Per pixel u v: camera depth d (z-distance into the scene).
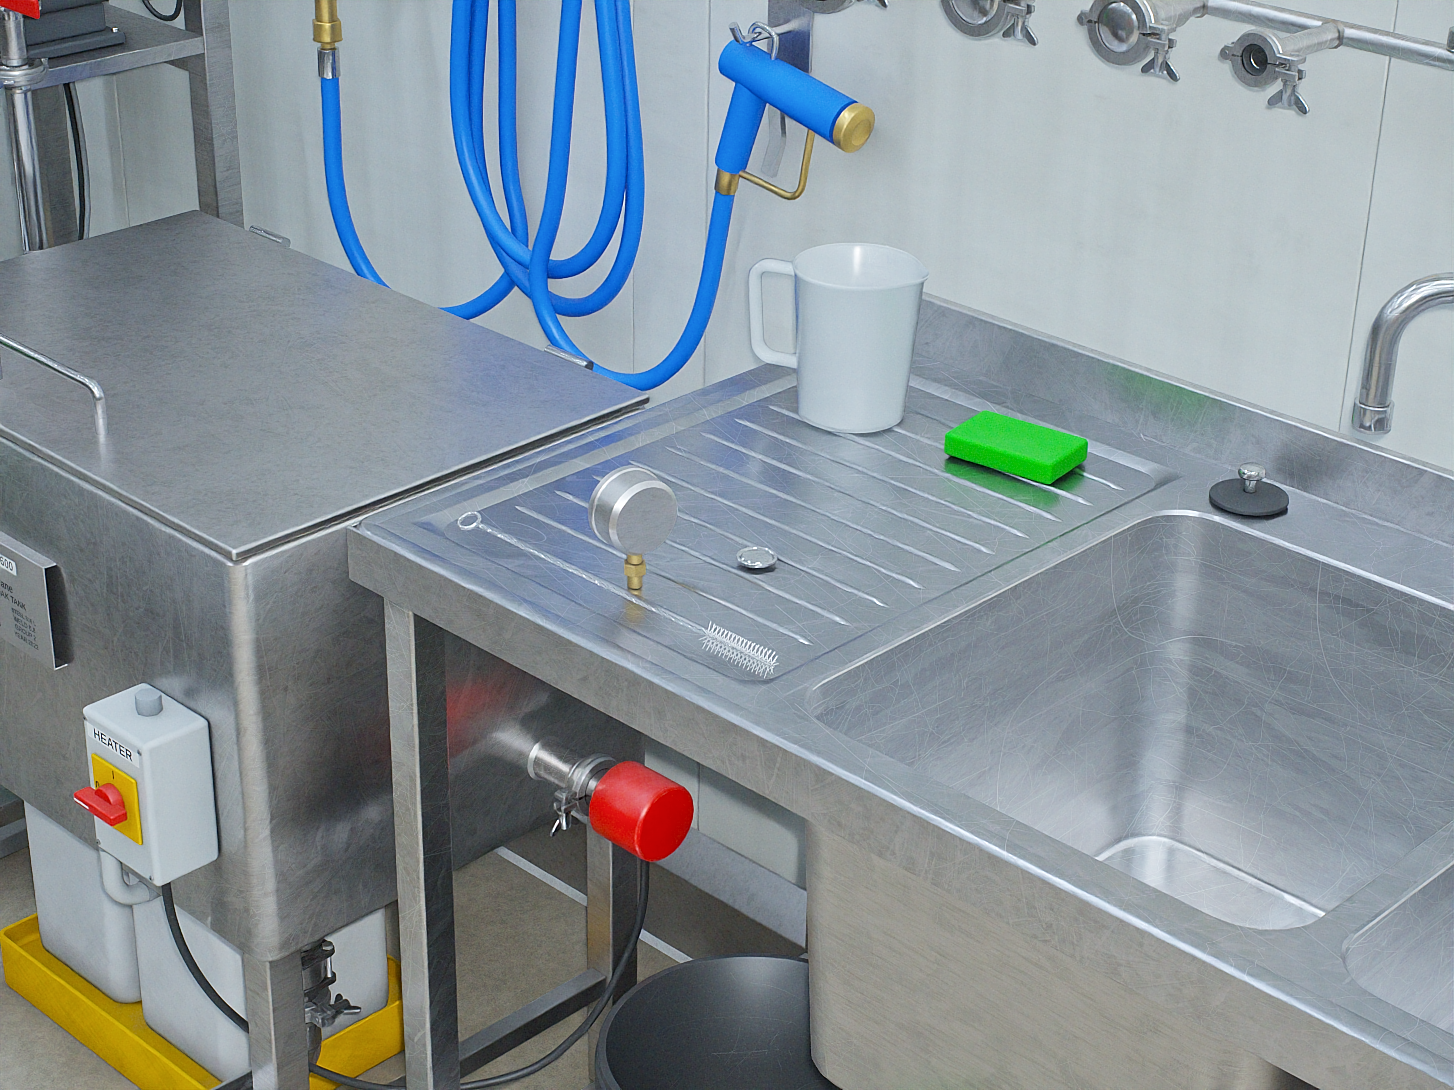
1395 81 2.137
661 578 2.087
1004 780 2.155
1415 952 1.724
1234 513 2.201
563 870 3.254
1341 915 1.664
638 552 2.040
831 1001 1.976
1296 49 2.027
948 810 1.768
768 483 2.254
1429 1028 1.559
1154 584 2.228
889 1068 1.953
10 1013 3.016
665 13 2.717
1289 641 2.176
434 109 3.040
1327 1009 1.571
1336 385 2.271
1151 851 2.315
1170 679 2.267
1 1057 2.942
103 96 3.539
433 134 3.056
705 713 1.894
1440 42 2.098
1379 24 2.132
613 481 2.030
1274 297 2.288
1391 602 2.094
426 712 2.226
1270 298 2.291
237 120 3.332
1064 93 2.381
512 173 2.930
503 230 2.891
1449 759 2.097
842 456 2.308
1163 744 2.293
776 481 2.258
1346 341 2.249
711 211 2.762
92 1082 2.905
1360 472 2.192
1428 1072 1.523
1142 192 2.353
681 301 2.840
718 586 2.076
